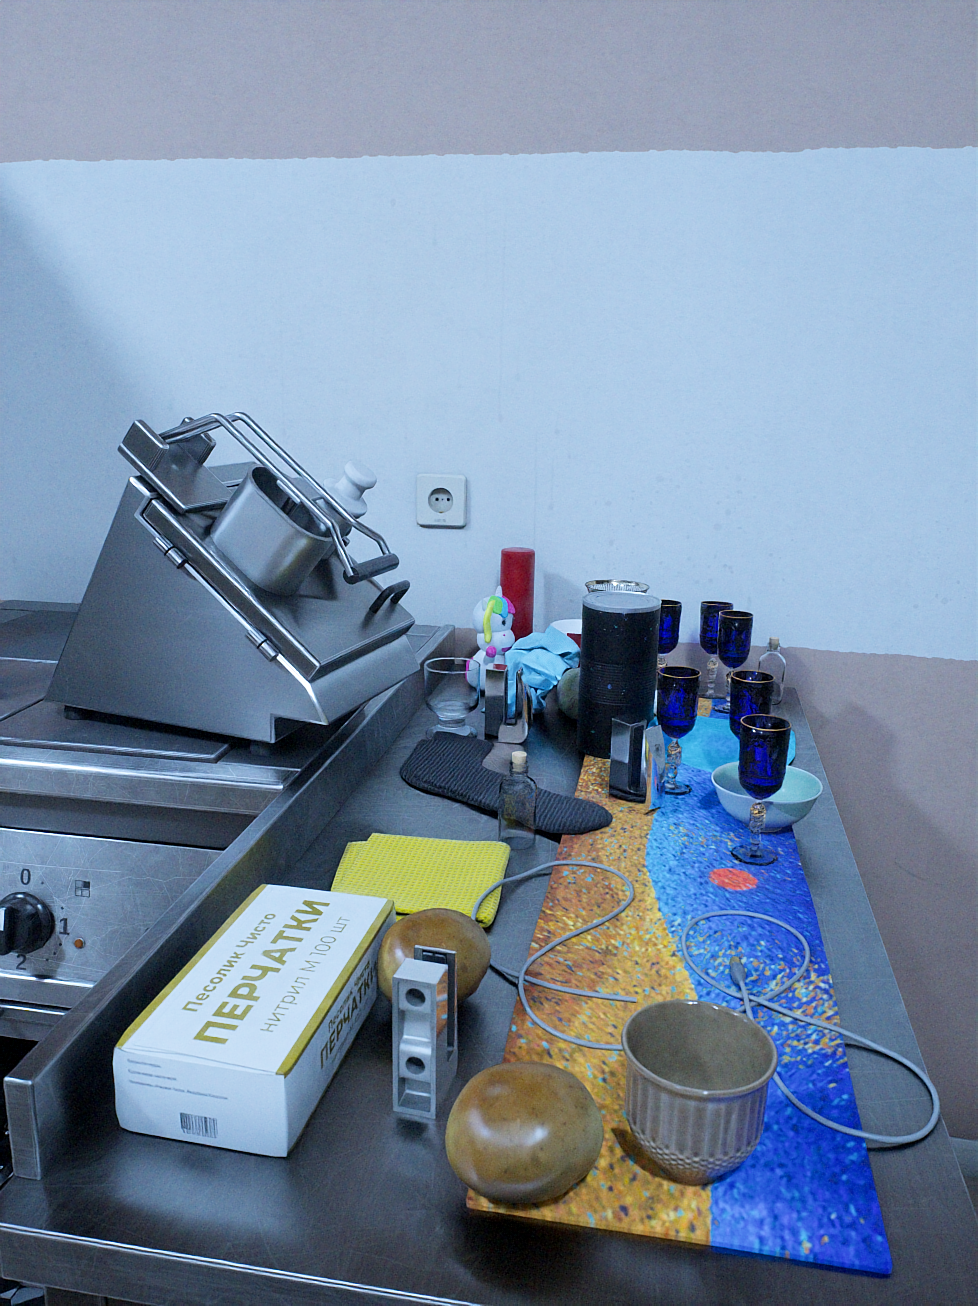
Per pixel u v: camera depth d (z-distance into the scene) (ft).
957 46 4.793
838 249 5.086
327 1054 2.382
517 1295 1.881
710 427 5.394
